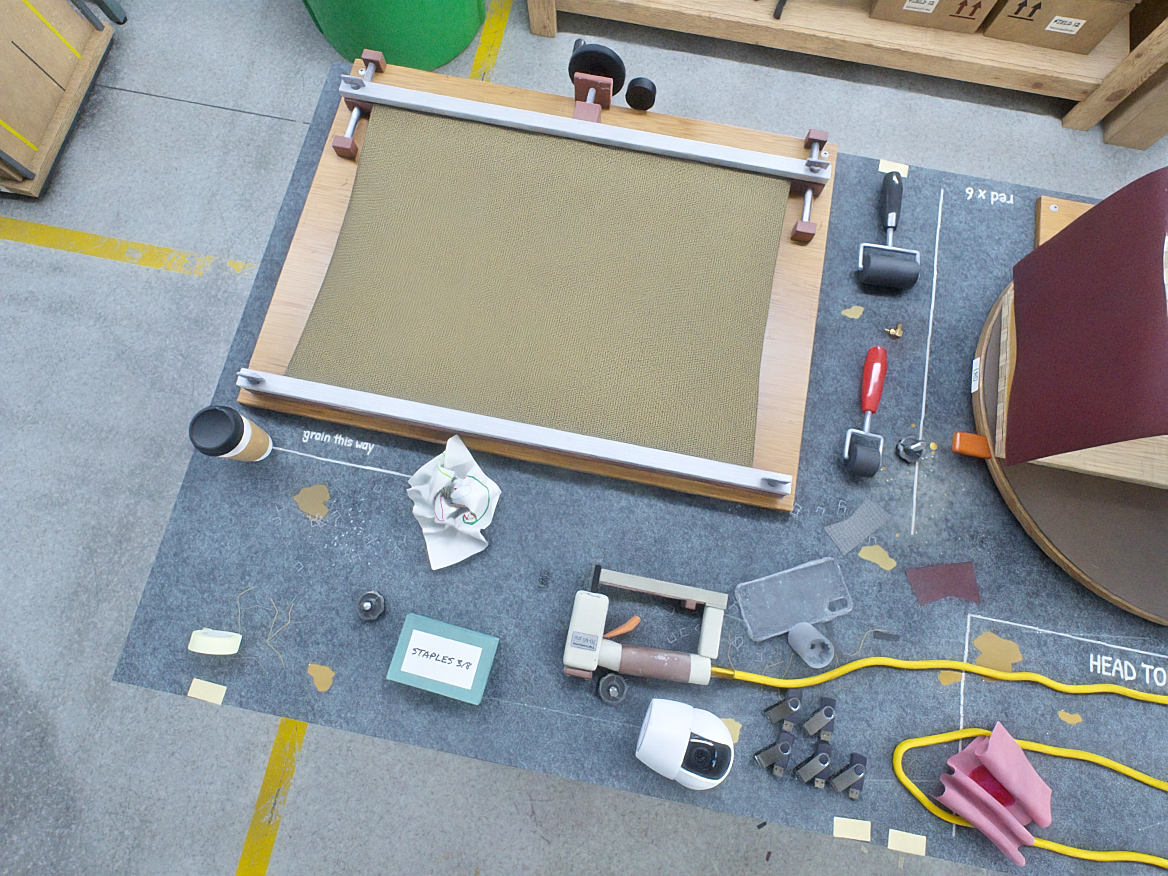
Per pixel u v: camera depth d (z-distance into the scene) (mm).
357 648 774
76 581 1617
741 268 848
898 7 1820
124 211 1866
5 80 1719
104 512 1659
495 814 1504
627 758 749
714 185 877
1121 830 738
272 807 1501
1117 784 749
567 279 869
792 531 814
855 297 893
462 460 803
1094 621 793
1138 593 756
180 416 1722
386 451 832
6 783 1506
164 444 1704
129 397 1733
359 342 816
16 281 1809
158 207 1870
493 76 1994
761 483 766
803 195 907
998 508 825
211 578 791
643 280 863
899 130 1966
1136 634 790
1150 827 739
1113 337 622
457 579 795
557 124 881
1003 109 1989
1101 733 762
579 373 816
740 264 849
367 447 833
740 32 1895
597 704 762
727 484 784
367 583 792
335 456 829
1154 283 591
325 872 1471
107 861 1471
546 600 790
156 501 1667
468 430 777
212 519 808
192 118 1943
